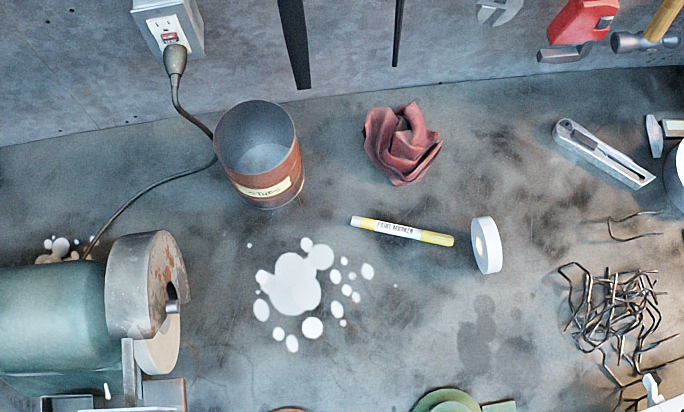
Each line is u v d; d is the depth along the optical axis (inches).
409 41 31.40
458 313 31.19
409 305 31.46
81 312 23.59
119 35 27.65
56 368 24.51
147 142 35.40
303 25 25.80
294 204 33.64
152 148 35.25
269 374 30.56
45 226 33.88
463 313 31.18
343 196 33.67
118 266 23.36
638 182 32.24
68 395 28.00
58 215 34.08
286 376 30.49
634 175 32.46
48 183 34.83
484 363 30.24
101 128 35.98
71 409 29.00
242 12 27.43
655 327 29.80
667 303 30.68
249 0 26.71
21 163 35.41
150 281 23.32
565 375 29.76
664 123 33.70
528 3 28.92
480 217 30.58
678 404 23.79
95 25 26.59
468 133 34.65
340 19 28.94
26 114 32.95
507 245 32.30
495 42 32.21
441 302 31.43
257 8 27.34
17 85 30.00
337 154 34.55
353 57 32.31
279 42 30.18
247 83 33.52
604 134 34.28
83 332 23.57
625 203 32.77
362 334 31.06
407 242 32.62
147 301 22.63
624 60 35.08
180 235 33.32
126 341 22.05
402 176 32.94
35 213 34.20
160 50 26.09
